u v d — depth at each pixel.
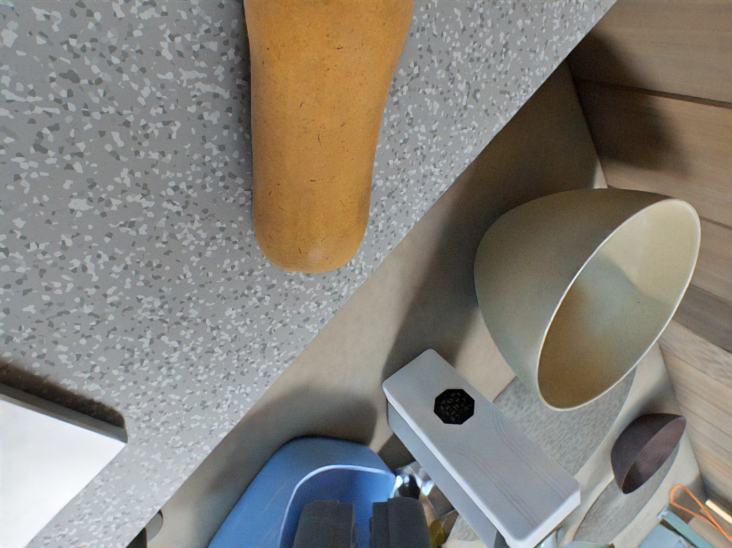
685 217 0.357
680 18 0.281
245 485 0.397
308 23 0.144
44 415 0.196
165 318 0.217
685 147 0.366
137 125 0.177
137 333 0.213
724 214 0.396
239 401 0.262
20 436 0.195
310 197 0.177
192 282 0.216
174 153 0.188
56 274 0.185
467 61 0.242
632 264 0.427
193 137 0.189
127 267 0.198
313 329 0.267
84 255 0.187
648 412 0.891
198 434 0.257
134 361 0.218
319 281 0.254
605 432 0.801
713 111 0.319
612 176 0.472
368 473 0.460
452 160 0.266
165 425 0.243
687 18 0.278
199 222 0.206
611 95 0.378
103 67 0.164
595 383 0.413
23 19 0.148
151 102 0.176
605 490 0.958
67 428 0.204
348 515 0.097
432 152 0.256
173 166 0.190
